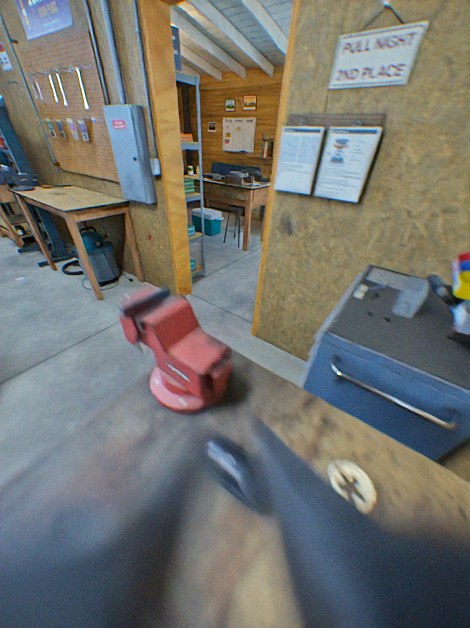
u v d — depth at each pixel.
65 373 1.712
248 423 0.511
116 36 1.527
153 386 0.553
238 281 2.939
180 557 0.068
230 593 0.320
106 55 1.640
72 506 0.386
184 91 5.057
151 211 2.147
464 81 0.826
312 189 1.267
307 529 0.054
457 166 0.926
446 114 0.882
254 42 3.639
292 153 1.211
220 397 0.559
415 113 0.925
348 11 0.905
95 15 1.546
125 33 1.481
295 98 1.125
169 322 0.484
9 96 2.653
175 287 2.510
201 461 0.088
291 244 1.489
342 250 1.325
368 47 0.914
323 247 1.379
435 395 0.619
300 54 1.042
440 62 0.836
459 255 0.955
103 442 0.467
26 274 2.849
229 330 2.175
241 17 3.135
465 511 0.404
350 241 1.278
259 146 5.032
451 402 0.603
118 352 1.897
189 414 0.521
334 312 0.902
